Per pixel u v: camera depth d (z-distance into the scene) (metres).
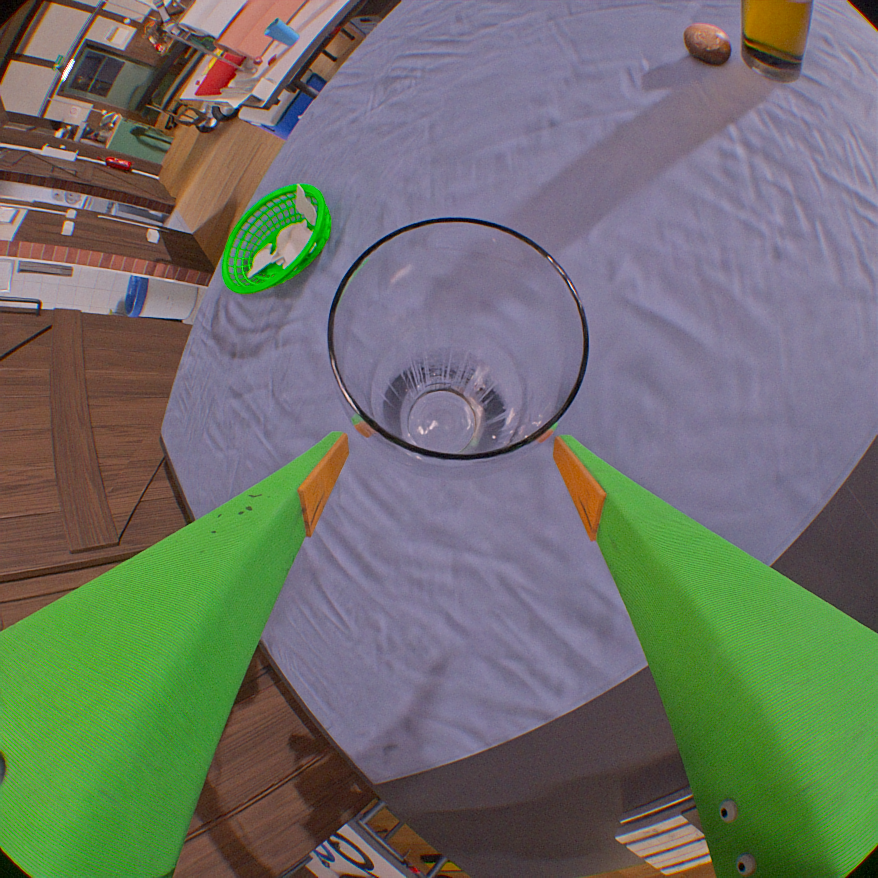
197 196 2.520
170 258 1.910
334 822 0.462
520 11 0.273
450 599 0.361
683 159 0.226
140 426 0.894
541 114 0.285
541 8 0.260
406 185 0.369
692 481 0.249
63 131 2.184
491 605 0.339
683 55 0.197
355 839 0.684
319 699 0.489
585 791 0.283
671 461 0.257
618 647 0.277
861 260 0.153
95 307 2.033
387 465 0.393
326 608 0.457
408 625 0.390
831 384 0.184
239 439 0.542
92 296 1.960
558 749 0.302
